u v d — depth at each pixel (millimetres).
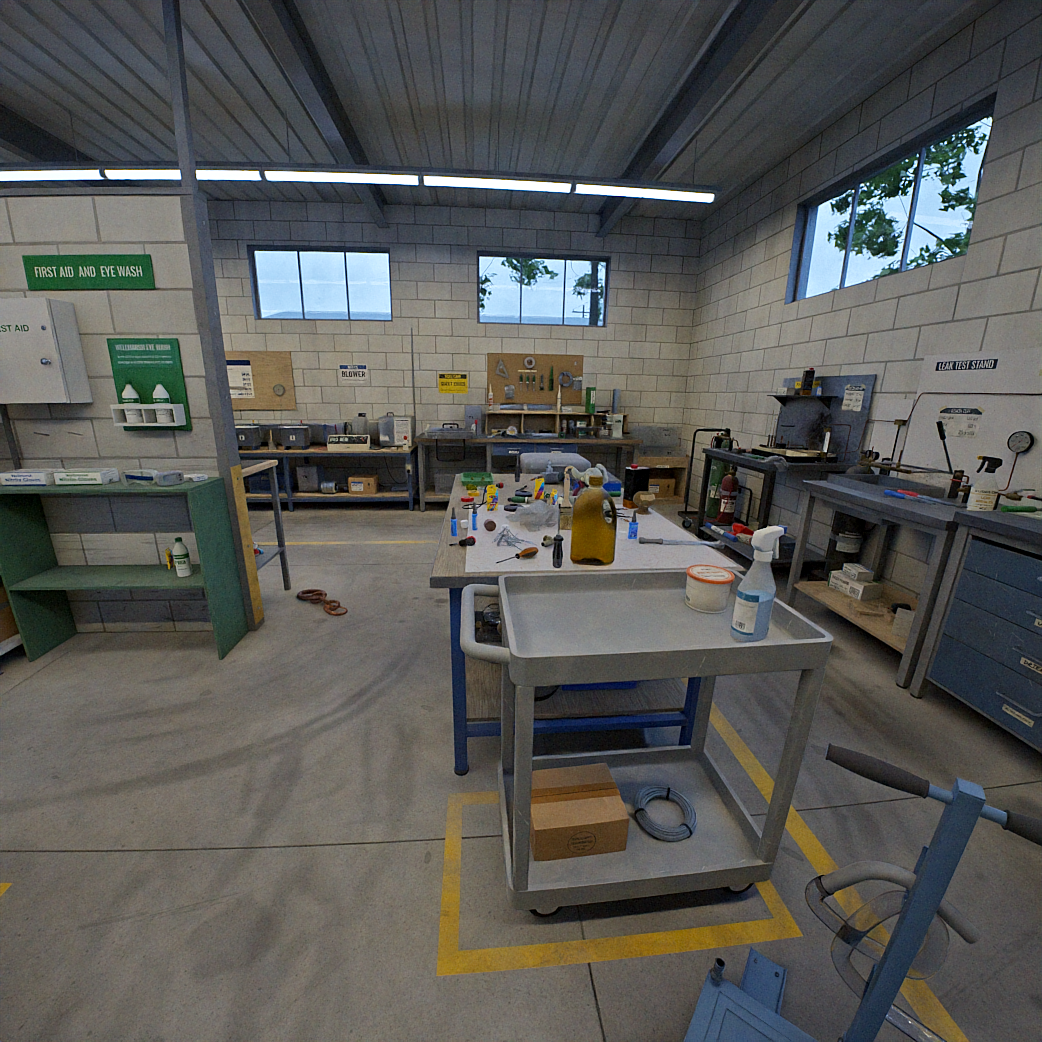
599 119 3388
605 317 5582
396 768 1640
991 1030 906
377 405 5556
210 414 2232
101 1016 919
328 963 1048
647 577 1301
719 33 2457
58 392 2000
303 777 1587
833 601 2647
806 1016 952
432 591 3136
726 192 4531
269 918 1139
